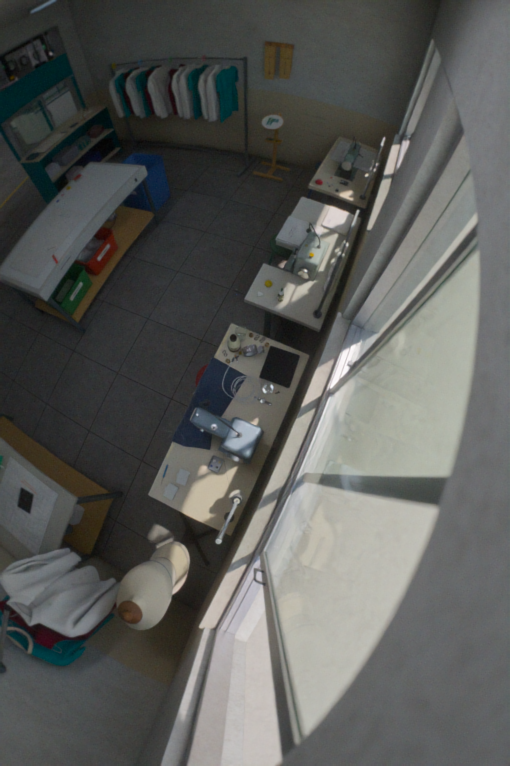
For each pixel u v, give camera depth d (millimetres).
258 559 1149
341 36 1432
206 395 1851
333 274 1531
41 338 2804
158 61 2184
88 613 1017
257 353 1912
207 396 1851
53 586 1071
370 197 2726
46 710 549
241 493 1531
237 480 1740
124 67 2079
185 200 3243
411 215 744
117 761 455
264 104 2619
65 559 1352
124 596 1010
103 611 1109
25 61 6076
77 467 2482
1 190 3629
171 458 1770
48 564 1212
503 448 121
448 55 394
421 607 122
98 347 2766
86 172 2358
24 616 783
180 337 2780
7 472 1637
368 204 3246
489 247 189
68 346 2774
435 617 107
